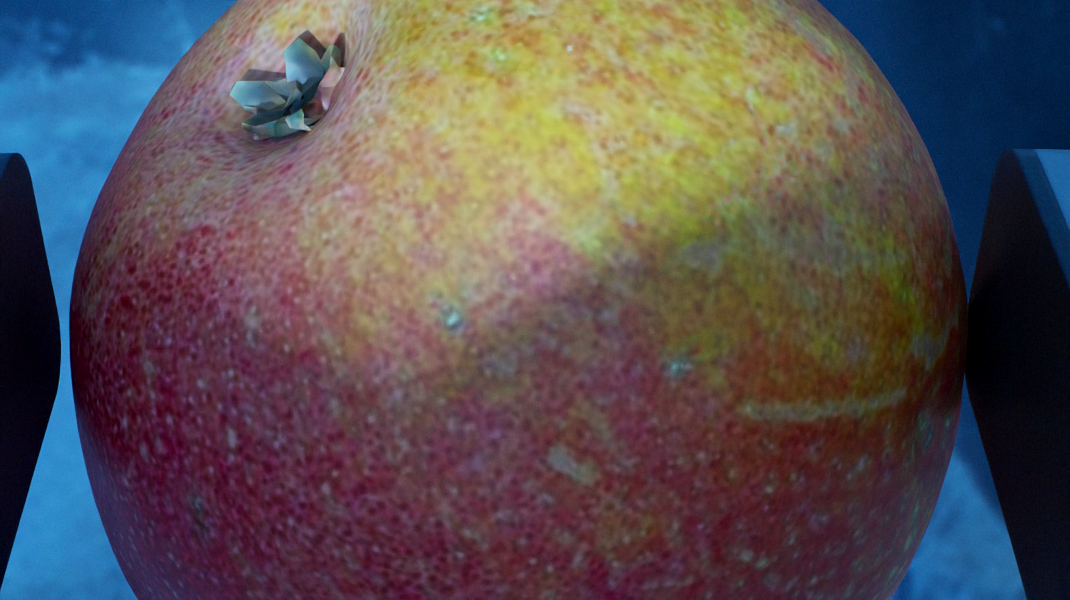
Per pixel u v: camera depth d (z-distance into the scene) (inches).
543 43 4.47
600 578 4.58
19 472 5.12
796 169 4.54
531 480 4.46
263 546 4.71
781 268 4.48
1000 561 10.07
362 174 4.50
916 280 4.79
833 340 4.57
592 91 4.43
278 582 4.74
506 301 4.40
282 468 4.58
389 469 4.47
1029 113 10.12
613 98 4.43
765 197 4.49
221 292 4.63
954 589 10.07
